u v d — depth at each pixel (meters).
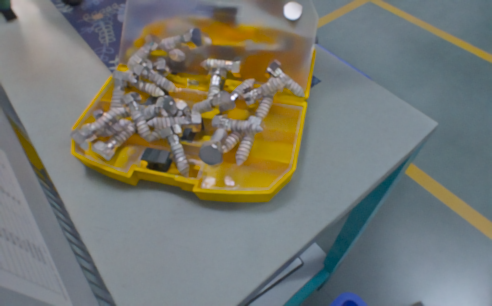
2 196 0.214
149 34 0.435
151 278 0.325
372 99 0.478
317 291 1.157
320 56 0.538
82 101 0.476
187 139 0.400
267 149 0.418
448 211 1.344
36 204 0.276
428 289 1.159
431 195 1.390
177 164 0.364
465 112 1.685
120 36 0.573
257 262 0.334
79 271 0.270
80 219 0.363
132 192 0.384
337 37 2.084
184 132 0.407
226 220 0.363
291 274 0.948
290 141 0.420
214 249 0.343
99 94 0.442
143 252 0.341
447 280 1.177
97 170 0.393
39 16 0.615
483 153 1.525
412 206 1.359
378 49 2.009
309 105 0.470
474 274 1.190
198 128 0.386
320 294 1.151
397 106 0.469
